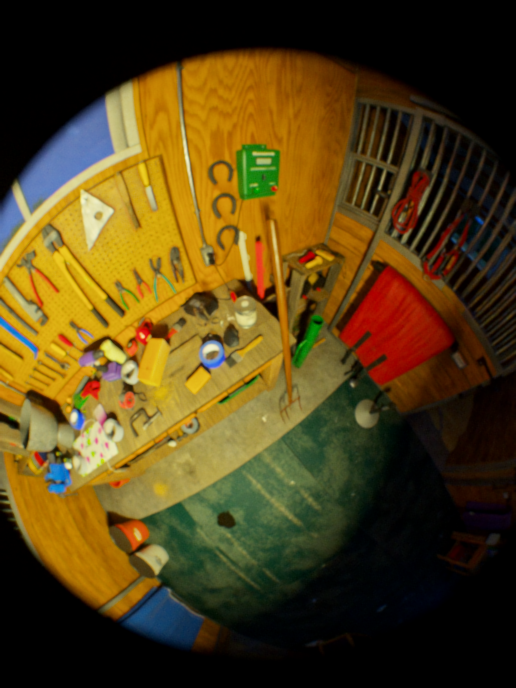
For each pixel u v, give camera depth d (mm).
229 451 1402
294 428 1508
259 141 383
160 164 285
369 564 727
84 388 666
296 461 1375
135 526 817
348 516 1095
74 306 436
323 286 1678
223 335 843
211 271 914
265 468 1345
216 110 170
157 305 806
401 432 1448
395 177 470
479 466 589
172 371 762
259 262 828
